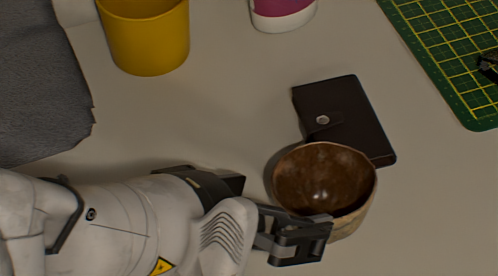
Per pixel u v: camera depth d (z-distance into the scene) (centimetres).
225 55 113.3
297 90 106.2
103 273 65.8
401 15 116.2
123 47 108.6
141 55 108.7
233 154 103.1
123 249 66.4
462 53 111.5
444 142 103.1
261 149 103.4
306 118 102.8
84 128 97.5
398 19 115.8
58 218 63.6
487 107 105.8
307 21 115.8
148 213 68.9
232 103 108.1
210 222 70.7
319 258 80.6
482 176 99.9
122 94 109.7
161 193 71.0
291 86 109.5
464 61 110.6
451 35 113.6
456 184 99.3
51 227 65.2
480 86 107.9
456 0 117.7
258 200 98.9
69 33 116.9
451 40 113.0
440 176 100.1
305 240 78.2
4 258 52.6
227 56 113.2
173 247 70.5
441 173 100.3
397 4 117.6
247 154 103.1
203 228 71.0
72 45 115.5
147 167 102.4
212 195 74.9
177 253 71.0
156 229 69.1
